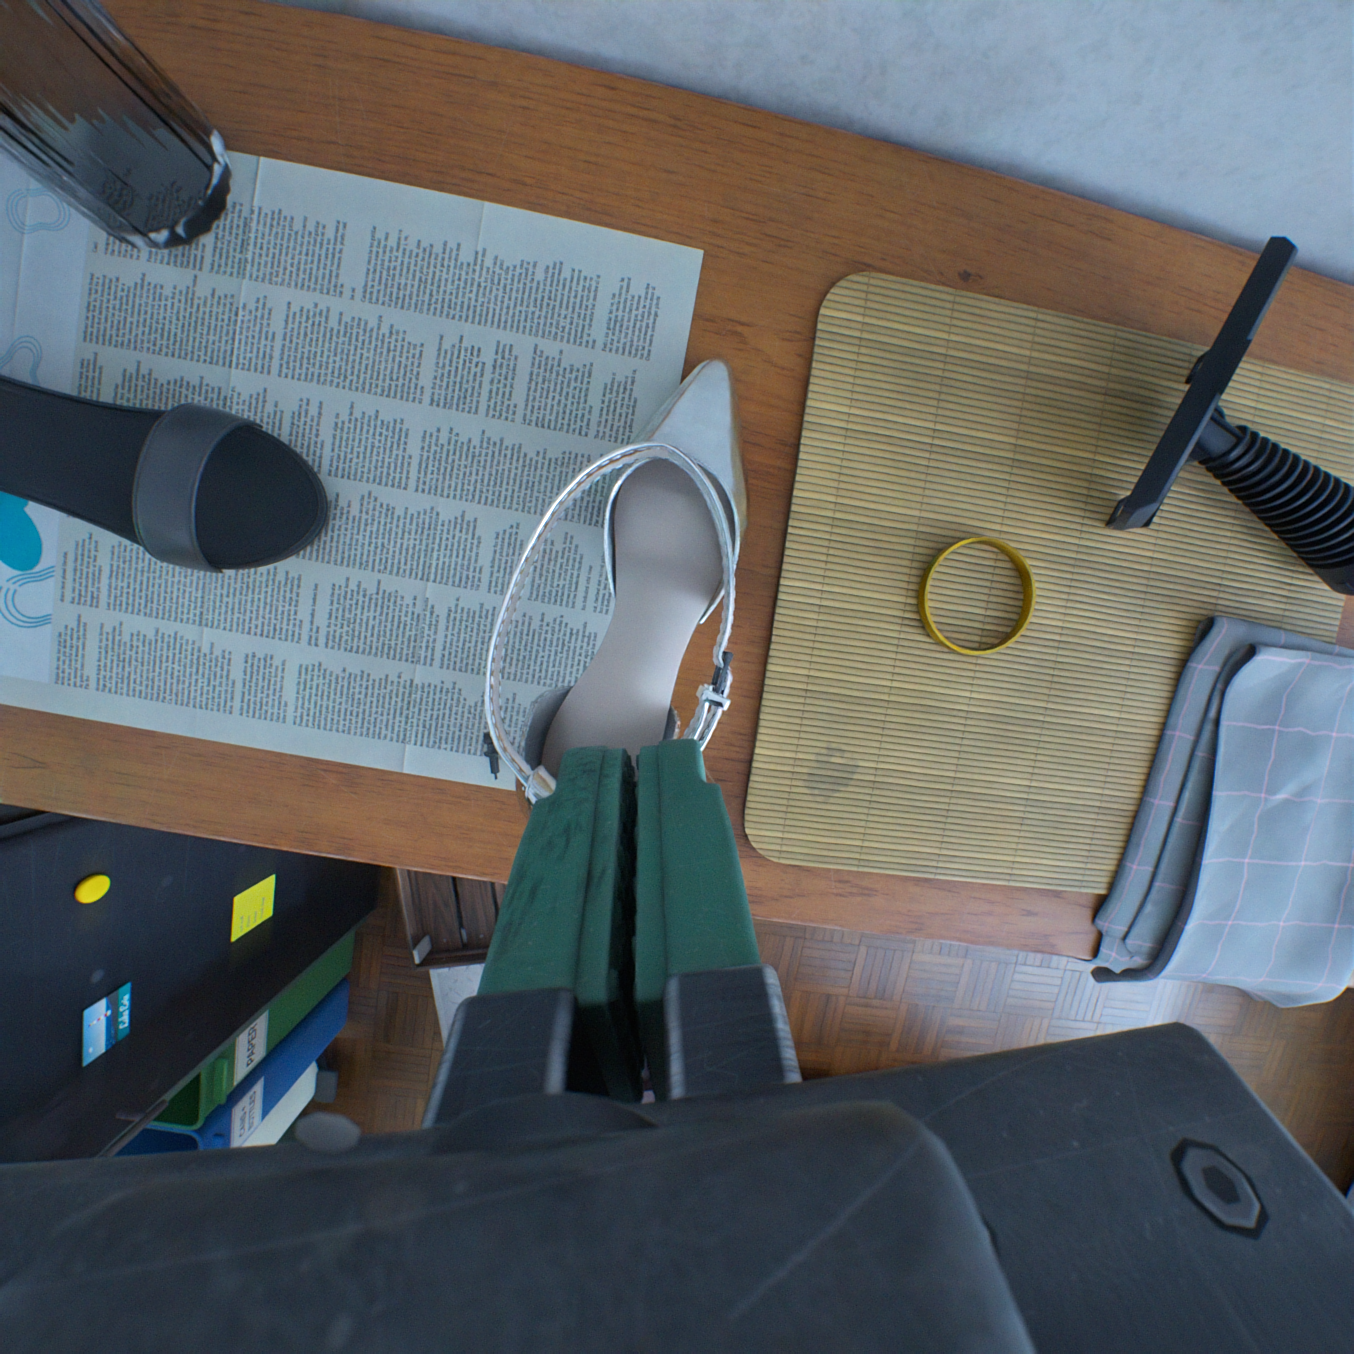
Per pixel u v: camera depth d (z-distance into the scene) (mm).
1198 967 305
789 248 253
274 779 267
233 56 229
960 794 286
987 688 280
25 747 257
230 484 235
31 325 235
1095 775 290
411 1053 1194
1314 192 242
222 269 238
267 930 781
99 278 235
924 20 209
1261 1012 1326
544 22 235
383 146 237
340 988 1132
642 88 241
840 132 249
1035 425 266
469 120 238
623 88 241
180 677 258
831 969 1233
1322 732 286
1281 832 291
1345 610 293
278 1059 941
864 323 256
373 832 273
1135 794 292
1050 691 282
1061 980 1276
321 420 249
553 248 246
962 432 264
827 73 237
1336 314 273
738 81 248
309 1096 1135
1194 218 271
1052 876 295
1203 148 235
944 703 280
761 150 248
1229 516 278
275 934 801
